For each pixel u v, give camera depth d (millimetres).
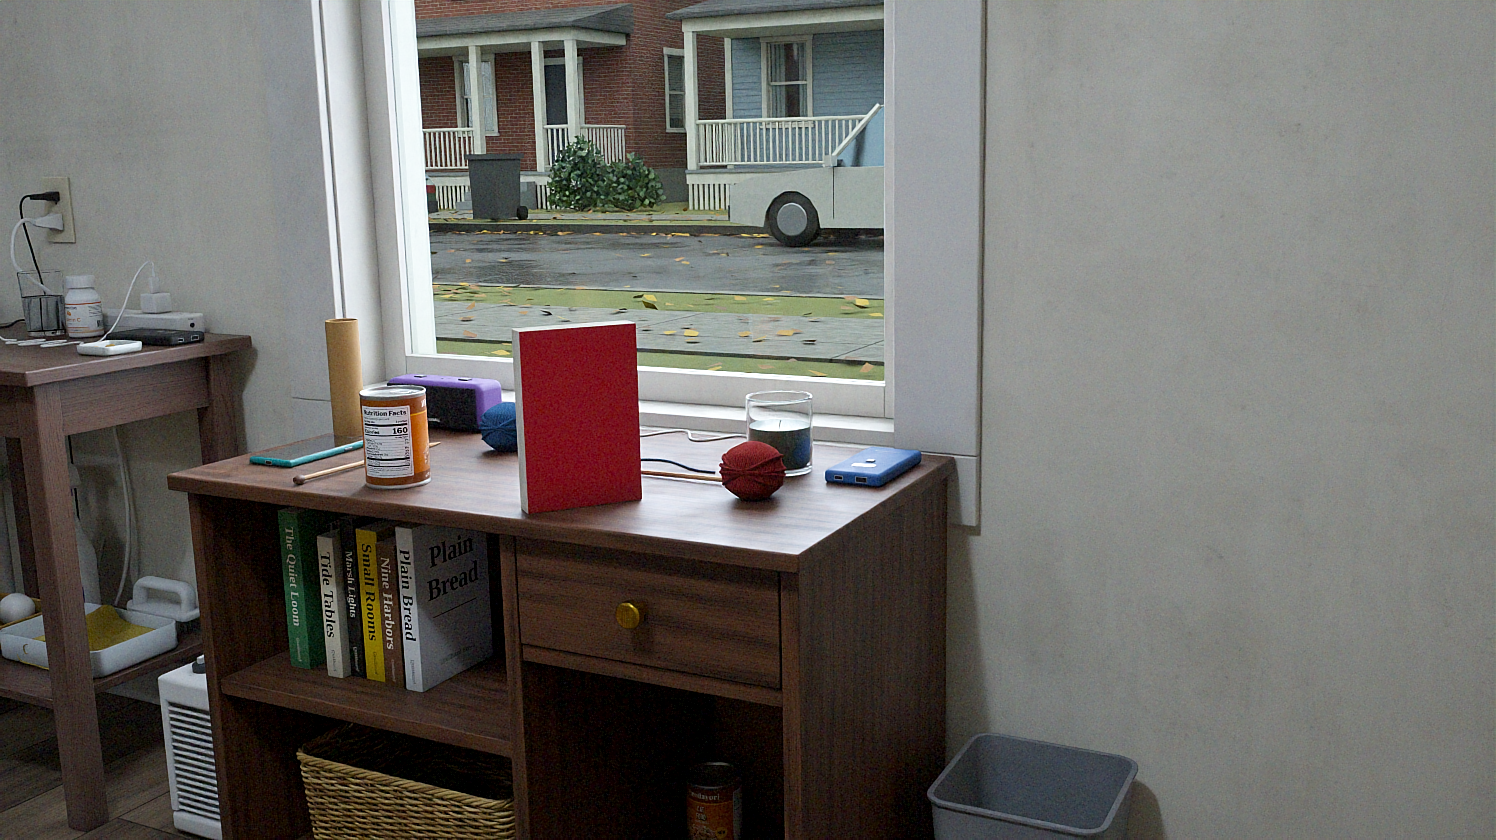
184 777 1993
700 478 1574
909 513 1579
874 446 1750
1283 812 1602
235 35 2128
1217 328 1539
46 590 1953
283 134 2096
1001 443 1679
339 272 2115
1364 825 1563
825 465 1648
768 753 1882
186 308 2286
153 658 2162
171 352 2060
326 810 1761
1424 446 1464
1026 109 1592
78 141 2333
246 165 2166
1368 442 1489
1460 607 1476
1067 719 1704
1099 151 1563
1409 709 1518
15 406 1923
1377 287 1457
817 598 1355
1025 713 1728
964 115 1609
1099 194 1572
